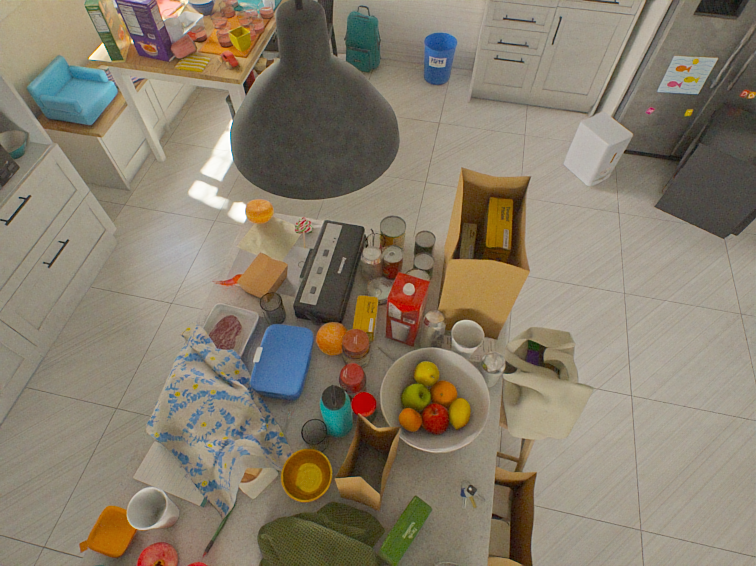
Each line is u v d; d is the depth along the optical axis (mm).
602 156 2837
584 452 2160
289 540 1111
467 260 1163
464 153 3212
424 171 3123
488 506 1195
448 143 3265
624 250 2773
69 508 2037
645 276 2675
